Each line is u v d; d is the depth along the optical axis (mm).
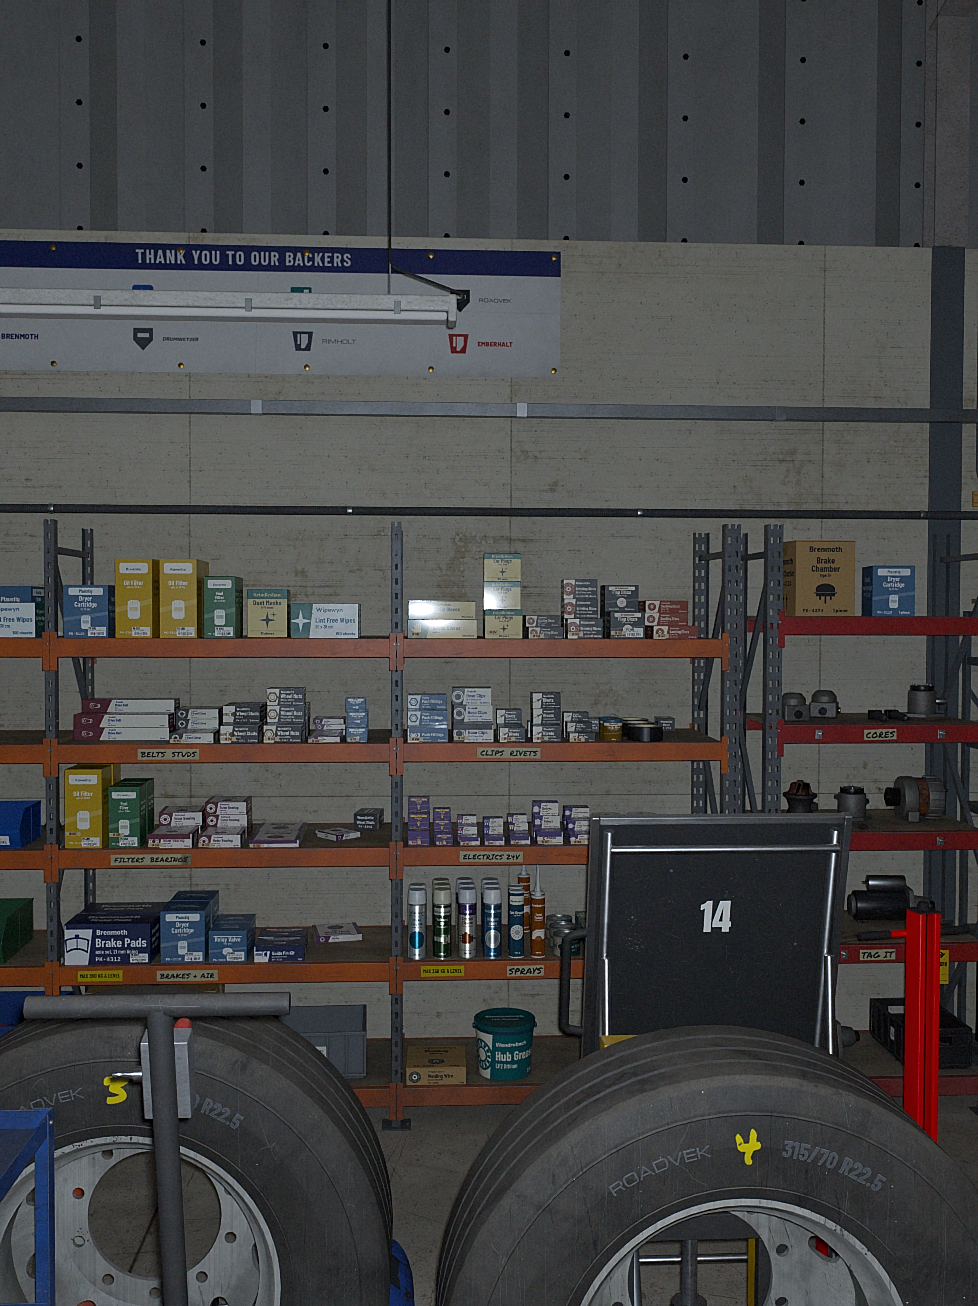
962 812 4524
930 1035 3220
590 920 2790
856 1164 2002
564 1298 1991
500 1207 1998
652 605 4392
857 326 4716
